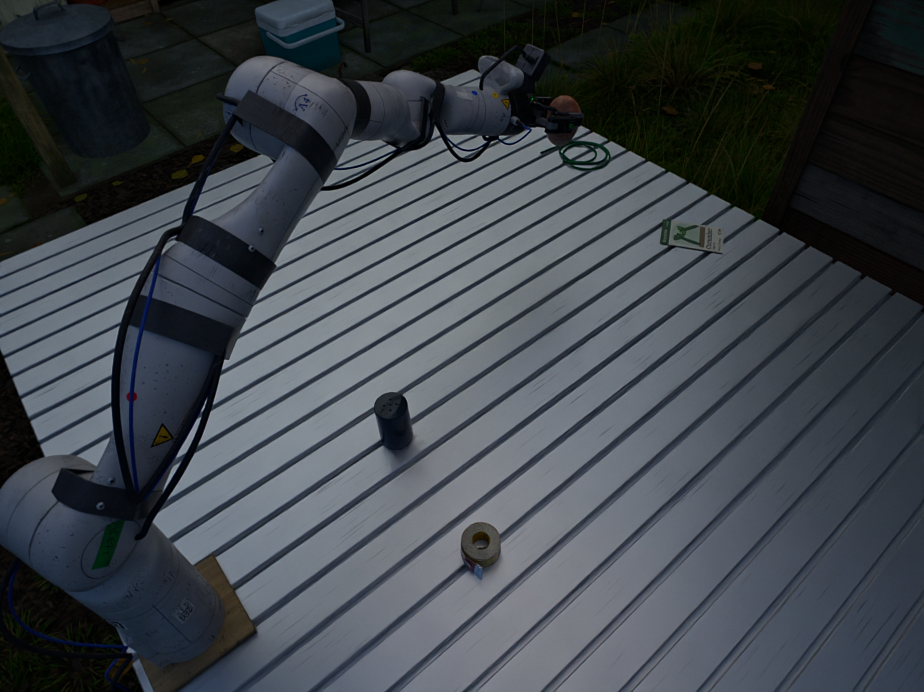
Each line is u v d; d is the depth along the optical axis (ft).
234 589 2.648
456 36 12.505
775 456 2.968
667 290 3.740
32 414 3.241
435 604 2.549
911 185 4.686
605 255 3.966
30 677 4.801
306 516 2.823
